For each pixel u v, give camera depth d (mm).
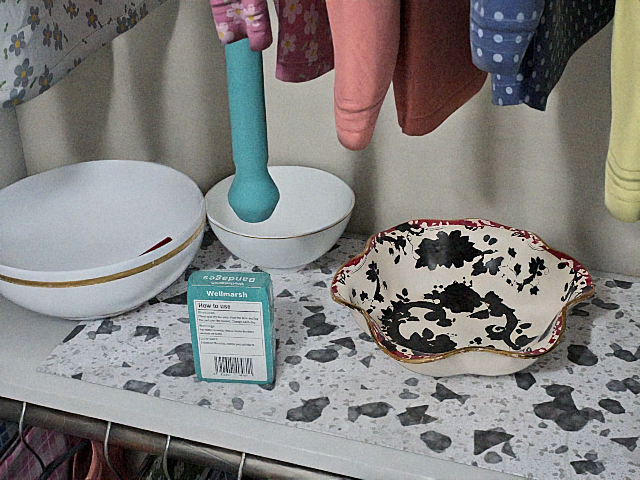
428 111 654
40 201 1178
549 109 1060
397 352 911
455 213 1156
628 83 525
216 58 1165
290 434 916
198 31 1156
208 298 931
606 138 1054
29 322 1076
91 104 1255
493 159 1108
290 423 926
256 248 1069
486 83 1070
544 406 935
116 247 1173
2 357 1026
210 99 1193
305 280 1124
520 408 934
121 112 1245
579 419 919
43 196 1179
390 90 1111
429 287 1083
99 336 1048
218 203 1155
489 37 519
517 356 896
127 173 1191
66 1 786
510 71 528
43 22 739
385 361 998
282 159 1199
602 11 789
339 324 1053
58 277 984
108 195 1200
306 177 1187
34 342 1046
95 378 990
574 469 866
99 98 1246
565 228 1118
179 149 1242
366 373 984
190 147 1235
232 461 1004
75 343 1039
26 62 728
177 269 1044
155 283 1028
